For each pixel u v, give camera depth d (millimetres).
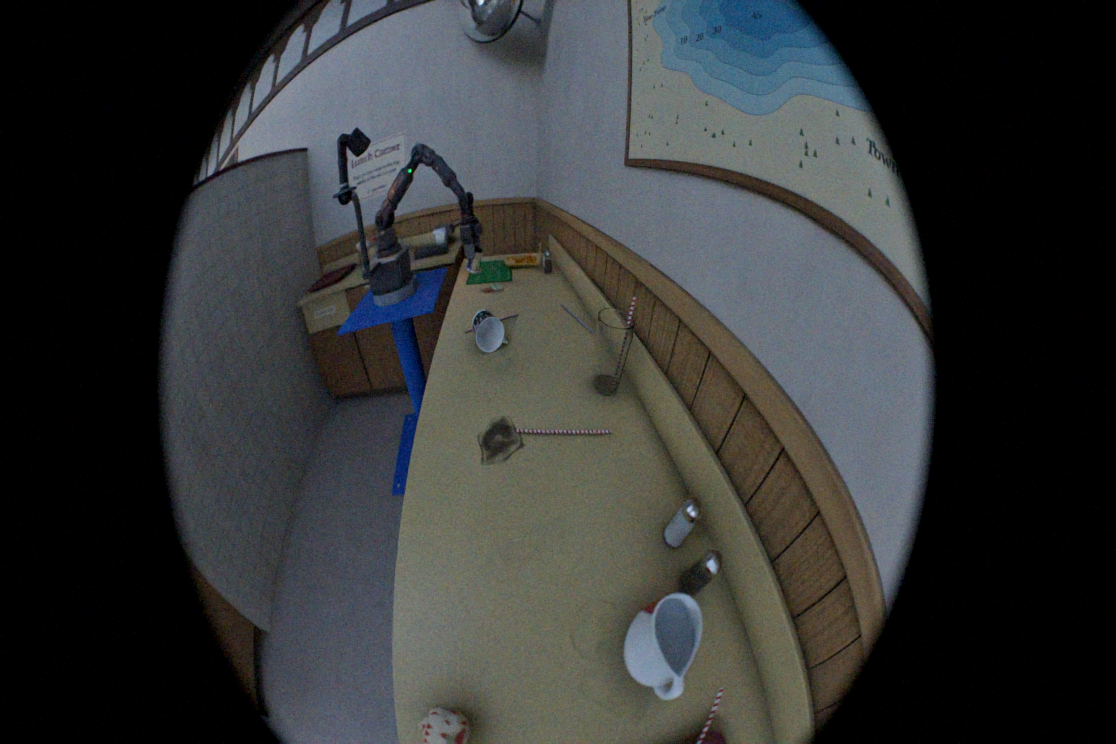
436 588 281
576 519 373
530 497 399
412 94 1142
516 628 257
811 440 158
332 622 667
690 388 412
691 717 139
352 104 967
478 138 1492
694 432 380
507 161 1638
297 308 1272
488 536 348
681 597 209
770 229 201
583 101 689
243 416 643
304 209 1166
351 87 870
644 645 187
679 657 197
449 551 324
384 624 783
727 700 135
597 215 756
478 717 165
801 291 172
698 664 194
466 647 231
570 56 696
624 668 214
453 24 882
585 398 569
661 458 453
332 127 987
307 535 944
